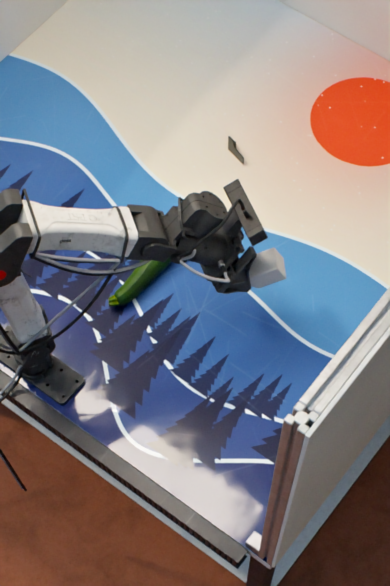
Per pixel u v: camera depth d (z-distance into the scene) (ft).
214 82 6.238
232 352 5.481
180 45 6.360
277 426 5.305
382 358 3.487
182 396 5.377
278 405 5.354
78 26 6.429
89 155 6.017
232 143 5.905
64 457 7.827
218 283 4.934
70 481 7.747
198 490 5.164
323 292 5.630
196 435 5.286
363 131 6.081
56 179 5.948
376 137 6.062
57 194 5.904
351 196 5.890
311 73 6.264
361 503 7.668
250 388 5.394
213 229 4.550
